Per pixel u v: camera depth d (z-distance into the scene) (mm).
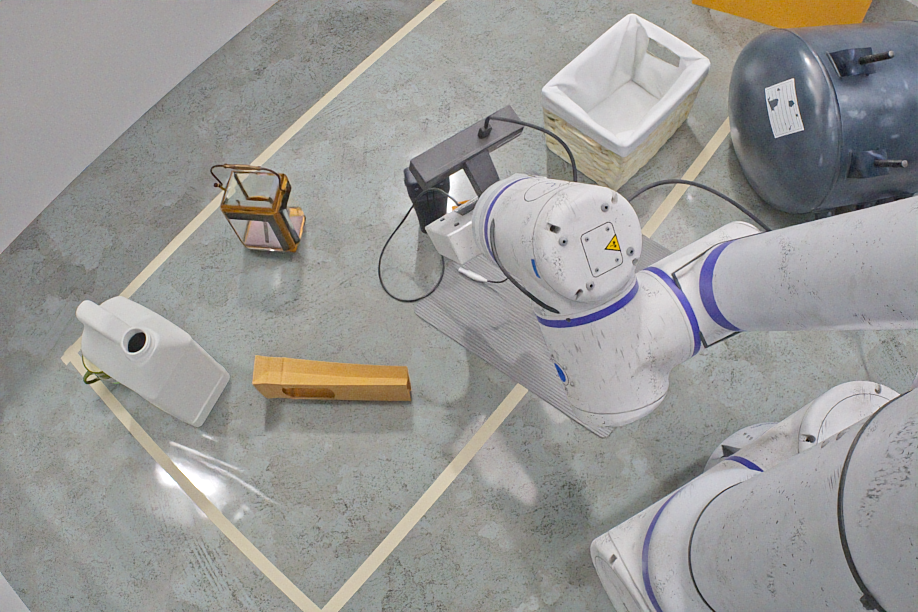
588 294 587
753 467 646
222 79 1217
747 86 939
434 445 927
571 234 570
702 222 1050
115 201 1118
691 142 1113
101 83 1072
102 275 1059
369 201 1090
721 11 1240
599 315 607
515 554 862
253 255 1060
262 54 1237
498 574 852
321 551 873
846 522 266
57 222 1108
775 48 878
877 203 1052
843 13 1132
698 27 1223
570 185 594
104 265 1067
